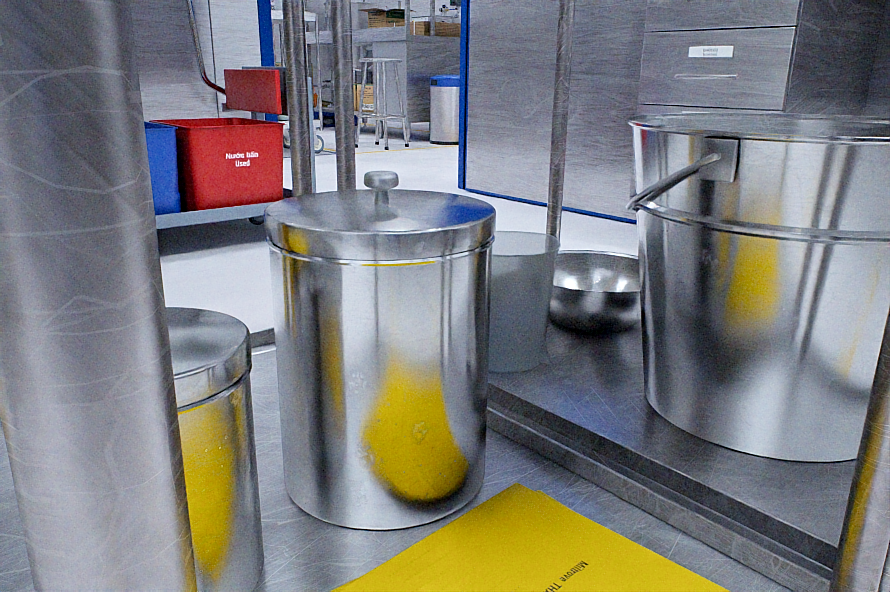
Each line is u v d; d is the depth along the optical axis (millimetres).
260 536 492
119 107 96
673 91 2034
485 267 537
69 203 94
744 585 495
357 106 6173
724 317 627
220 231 2481
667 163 629
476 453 579
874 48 2081
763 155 558
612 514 572
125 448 107
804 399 624
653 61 2064
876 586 436
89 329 99
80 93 91
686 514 545
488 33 3051
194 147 2067
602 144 2710
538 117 2927
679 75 1970
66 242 95
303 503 566
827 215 555
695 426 690
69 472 104
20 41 86
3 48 86
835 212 552
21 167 91
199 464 418
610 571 492
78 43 90
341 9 851
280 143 2232
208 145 2085
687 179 613
